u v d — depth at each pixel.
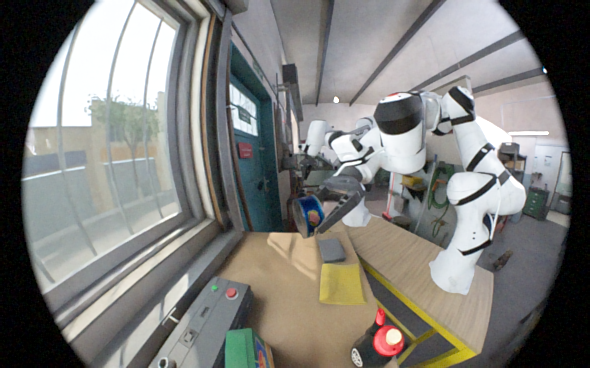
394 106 0.151
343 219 0.761
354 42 1.694
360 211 0.676
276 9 0.960
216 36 0.274
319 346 0.137
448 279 0.194
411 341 0.349
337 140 0.260
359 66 2.564
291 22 1.276
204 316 0.144
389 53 1.741
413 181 1.188
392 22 0.897
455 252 0.197
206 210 0.455
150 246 0.225
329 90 4.272
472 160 0.175
